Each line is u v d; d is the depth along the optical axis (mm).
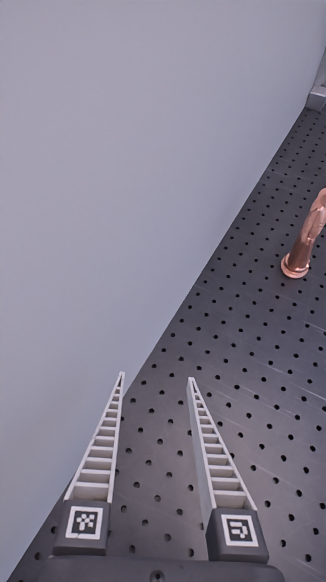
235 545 161
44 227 176
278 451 396
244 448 398
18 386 214
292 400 429
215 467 202
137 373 448
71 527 160
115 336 326
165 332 483
